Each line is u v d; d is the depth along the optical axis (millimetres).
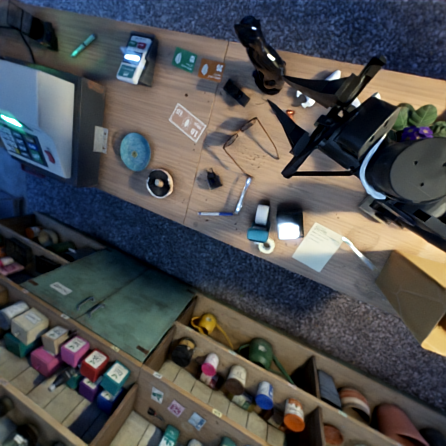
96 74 805
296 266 734
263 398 1332
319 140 262
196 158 756
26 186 2512
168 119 755
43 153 790
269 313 1858
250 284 1849
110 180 910
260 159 685
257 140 673
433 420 1515
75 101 742
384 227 618
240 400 1488
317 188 651
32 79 629
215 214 775
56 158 774
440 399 1563
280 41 1343
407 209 267
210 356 1490
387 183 216
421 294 466
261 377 1432
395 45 1172
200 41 657
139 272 1947
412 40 1147
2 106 699
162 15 1533
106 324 1376
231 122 686
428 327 421
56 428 977
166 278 1980
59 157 769
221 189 754
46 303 1392
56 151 753
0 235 2034
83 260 1877
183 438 1232
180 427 1215
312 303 1705
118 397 1266
